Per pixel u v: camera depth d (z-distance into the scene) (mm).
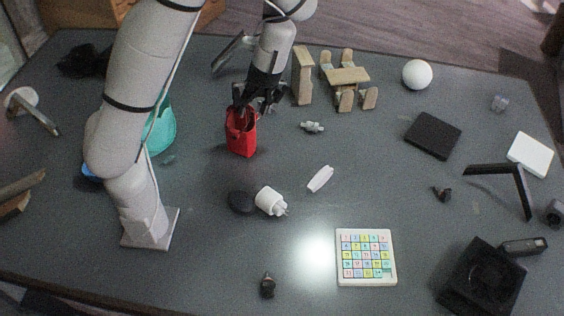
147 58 488
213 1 2899
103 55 1152
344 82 1161
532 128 1184
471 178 1028
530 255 878
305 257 853
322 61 1240
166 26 464
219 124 1098
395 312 782
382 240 869
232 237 873
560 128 2511
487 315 773
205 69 1259
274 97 944
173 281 796
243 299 783
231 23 3058
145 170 715
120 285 778
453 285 735
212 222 894
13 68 2606
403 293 810
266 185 972
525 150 1087
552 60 3128
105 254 820
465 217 945
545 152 1090
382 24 3197
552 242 907
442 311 786
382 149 1074
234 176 984
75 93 1158
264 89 888
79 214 880
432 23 3295
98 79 1207
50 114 1093
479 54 3032
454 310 774
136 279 791
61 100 1135
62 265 792
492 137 1139
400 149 1079
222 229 885
